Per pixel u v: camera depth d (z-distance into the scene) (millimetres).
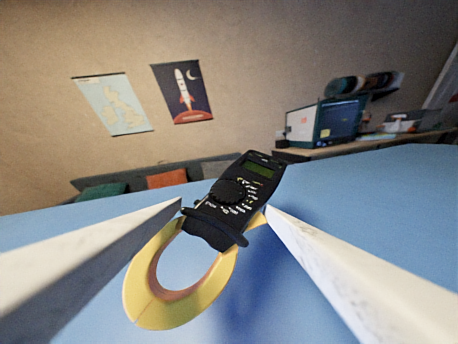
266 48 1103
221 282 76
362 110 991
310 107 996
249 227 103
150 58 1020
